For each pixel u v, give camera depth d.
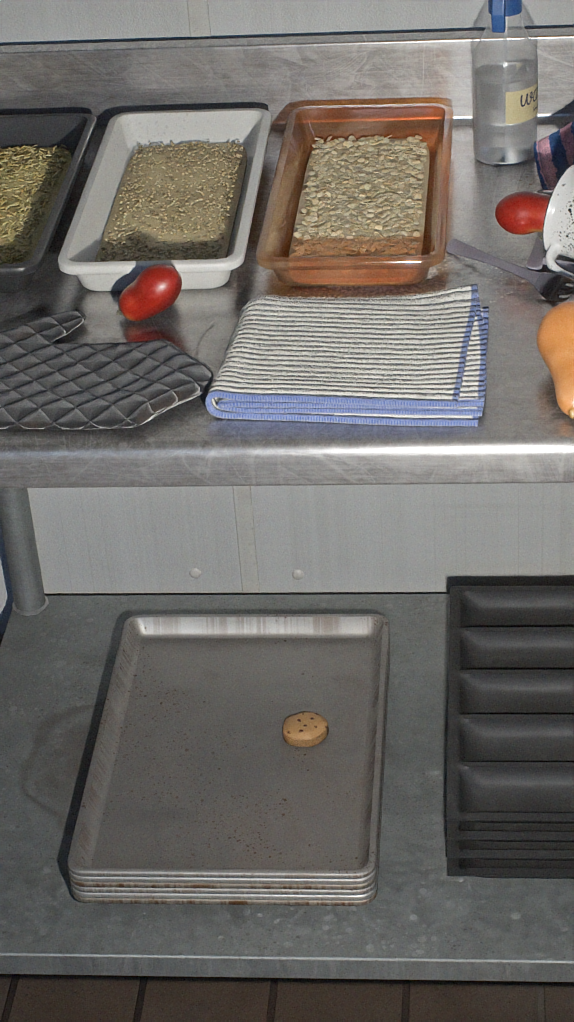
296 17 2.206
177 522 2.608
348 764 2.255
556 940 2.068
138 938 2.107
